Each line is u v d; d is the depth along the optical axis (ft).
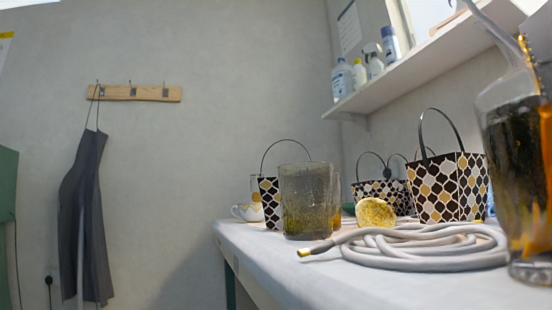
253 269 1.068
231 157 4.441
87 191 3.379
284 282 0.697
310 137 4.923
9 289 2.844
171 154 4.162
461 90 2.539
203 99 4.462
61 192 3.167
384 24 3.762
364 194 2.330
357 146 4.585
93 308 3.366
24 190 3.313
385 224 1.183
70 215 3.382
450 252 0.543
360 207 1.222
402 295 0.371
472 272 0.418
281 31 5.152
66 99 3.752
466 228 0.677
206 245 4.085
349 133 4.839
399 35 3.599
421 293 0.365
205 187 4.237
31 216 3.293
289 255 0.810
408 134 3.390
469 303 0.288
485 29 1.848
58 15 3.857
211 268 4.043
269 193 1.750
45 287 3.166
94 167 3.487
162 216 3.964
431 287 0.384
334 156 5.003
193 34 4.600
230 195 4.332
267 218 1.748
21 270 3.070
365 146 4.356
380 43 3.895
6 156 2.797
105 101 3.960
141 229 3.833
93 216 3.115
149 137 4.098
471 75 2.393
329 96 5.201
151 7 4.443
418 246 0.683
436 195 1.164
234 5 4.953
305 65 5.166
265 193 1.754
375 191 2.246
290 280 0.659
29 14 3.654
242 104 4.650
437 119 2.899
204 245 4.076
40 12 3.737
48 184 3.472
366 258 0.590
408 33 3.623
